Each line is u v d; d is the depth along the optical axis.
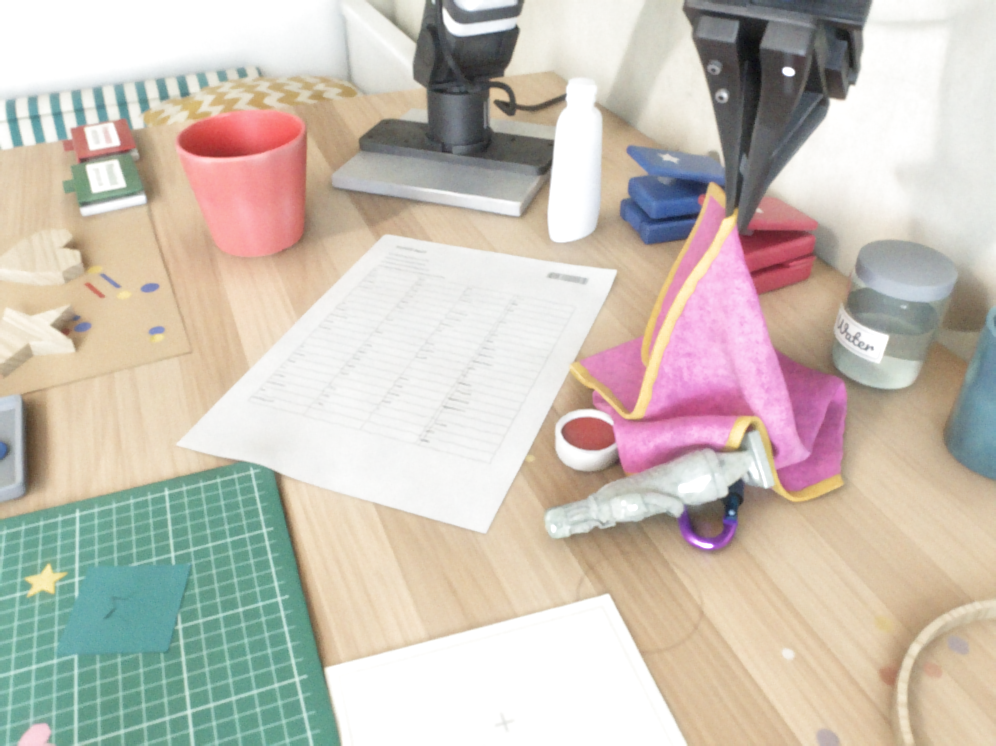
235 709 0.387
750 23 0.369
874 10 0.612
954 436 0.523
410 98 1.032
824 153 0.696
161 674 0.401
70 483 0.507
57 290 0.678
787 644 0.420
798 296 0.677
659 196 0.728
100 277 0.694
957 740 0.378
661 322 0.534
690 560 0.463
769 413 0.474
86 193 0.784
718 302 0.469
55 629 0.420
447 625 0.429
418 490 0.503
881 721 0.386
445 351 0.614
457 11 0.714
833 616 0.433
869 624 0.429
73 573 0.449
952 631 0.425
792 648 0.418
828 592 0.445
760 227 0.640
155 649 0.411
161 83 1.504
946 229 0.600
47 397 0.572
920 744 0.377
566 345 0.621
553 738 0.378
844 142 0.672
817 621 0.431
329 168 0.868
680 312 0.488
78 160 0.855
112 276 0.695
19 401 0.551
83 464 0.520
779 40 0.357
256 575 0.449
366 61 1.581
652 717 0.386
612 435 0.525
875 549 0.469
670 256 0.727
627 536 0.476
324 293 0.678
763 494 0.503
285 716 0.384
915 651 0.404
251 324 0.642
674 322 0.492
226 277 0.697
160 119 1.303
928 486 0.508
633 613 0.435
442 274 0.700
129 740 0.374
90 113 1.450
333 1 1.635
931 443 0.538
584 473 0.516
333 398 0.571
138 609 0.430
